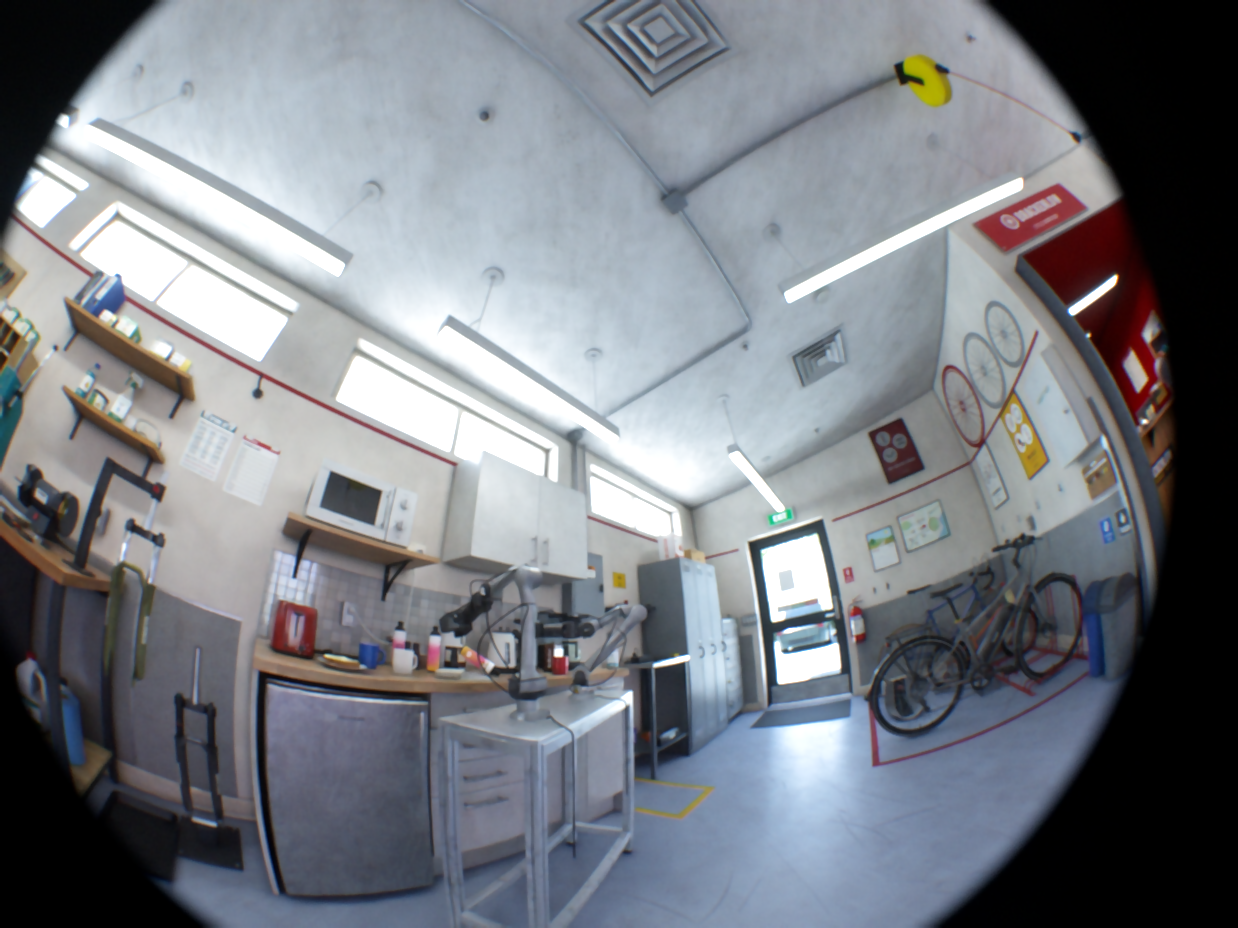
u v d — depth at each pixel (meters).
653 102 1.068
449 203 1.433
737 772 1.517
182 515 0.865
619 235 1.662
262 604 1.031
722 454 3.585
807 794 0.958
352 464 1.630
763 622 3.546
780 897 0.320
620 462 3.558
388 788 0.662
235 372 1.229
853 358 2.432
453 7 0.624
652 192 1.459
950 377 2.216
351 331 1.862
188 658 0.658
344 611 1.283
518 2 0.649
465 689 1.049
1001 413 1.408
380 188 1.291
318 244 0.976
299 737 0.572
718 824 0.947
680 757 2.016
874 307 1.969
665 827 1.019
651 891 0.539
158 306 0.876
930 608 2.091
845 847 0.427
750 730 2.331
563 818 1.080
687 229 1.627
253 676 0.588
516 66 0.914
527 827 0.494
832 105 0.890
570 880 0.646
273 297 1.527
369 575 1.485
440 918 0.339
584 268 1.822
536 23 0.746
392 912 0.303
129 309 0.720
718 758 1.845
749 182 1.369
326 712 0.674
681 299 2.014
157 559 0.549
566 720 0.812
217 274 1.265
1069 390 0.515
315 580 1.268
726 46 0.789
